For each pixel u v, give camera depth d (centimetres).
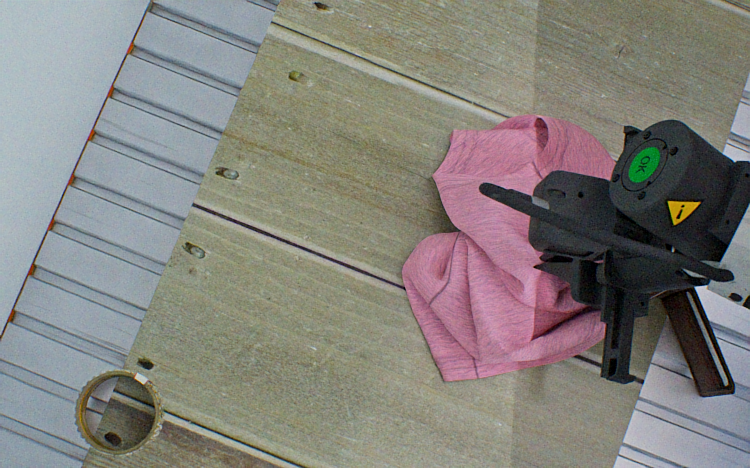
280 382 94.3
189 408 93.5
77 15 80.5
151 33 98.2
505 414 95.1
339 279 96.0
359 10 99.7
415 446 94.3
